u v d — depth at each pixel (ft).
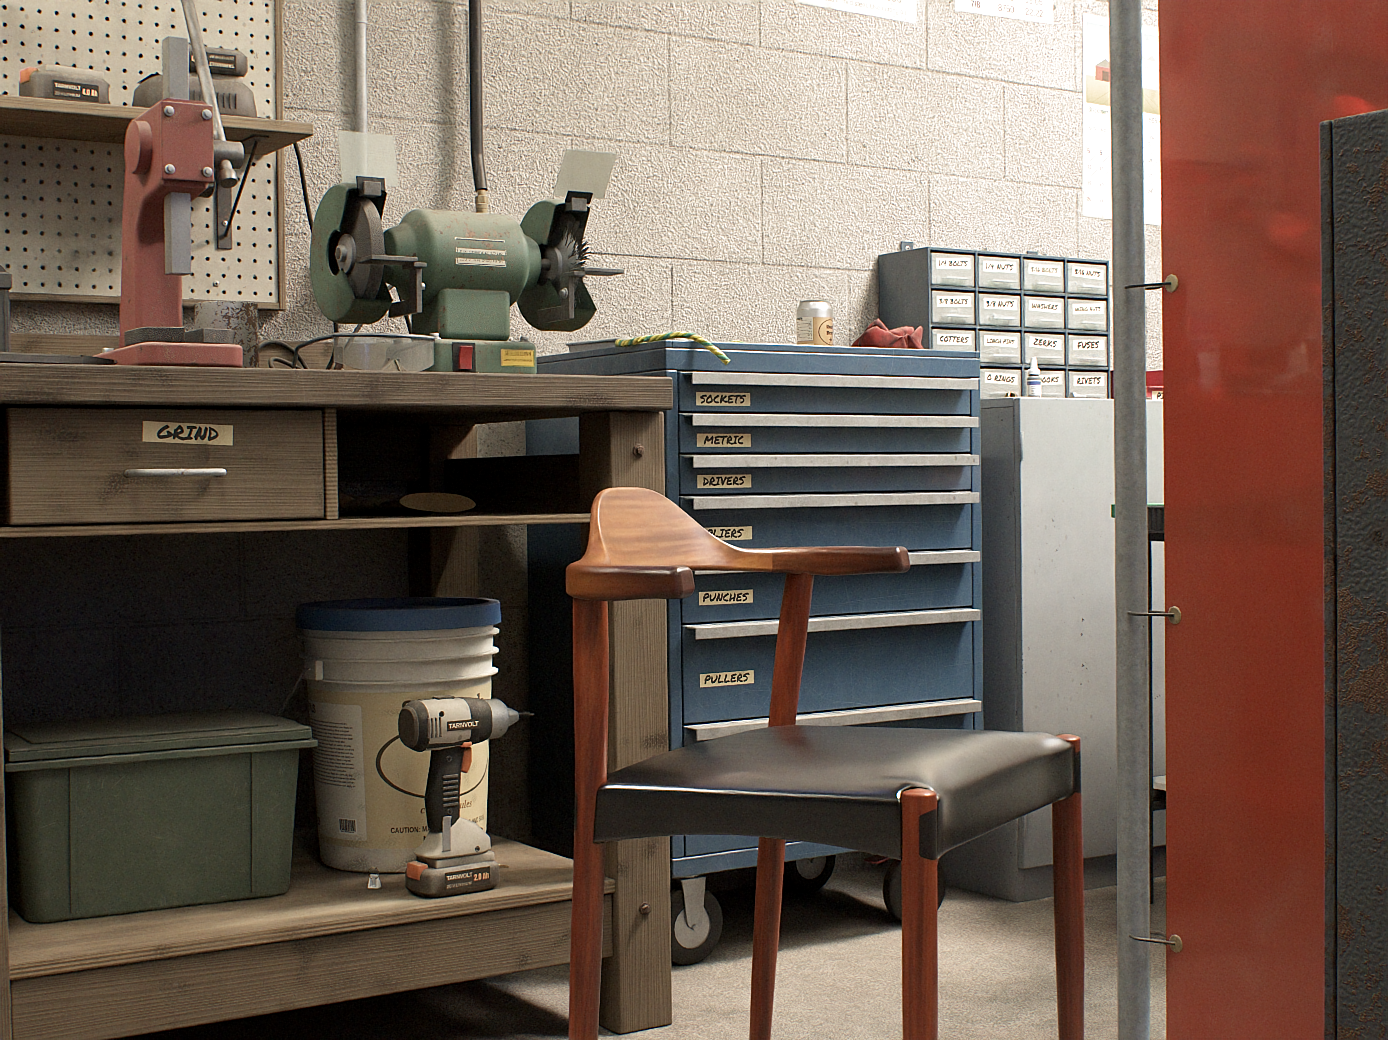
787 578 8.056
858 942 10.235
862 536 10.132
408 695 8.666
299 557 10.082
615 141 11.129
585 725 6.692
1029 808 7.033
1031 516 11.091
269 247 9.972
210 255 9.712
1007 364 12.153
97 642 9.498
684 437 9.508
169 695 9.703
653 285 11.276
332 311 8.308
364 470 9.944
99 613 9.505
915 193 12.368
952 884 11.616
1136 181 4.785
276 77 9.882
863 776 6.378
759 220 11.694
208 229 9.705
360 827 8.721
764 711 9.794
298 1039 8.541
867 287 12.158
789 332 11.822
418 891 8.213
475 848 8.308
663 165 11.305
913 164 12.356
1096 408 11.371
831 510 10.017
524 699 10.831
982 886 11.387
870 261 12.168
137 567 9.607
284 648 10.041
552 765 10.504
